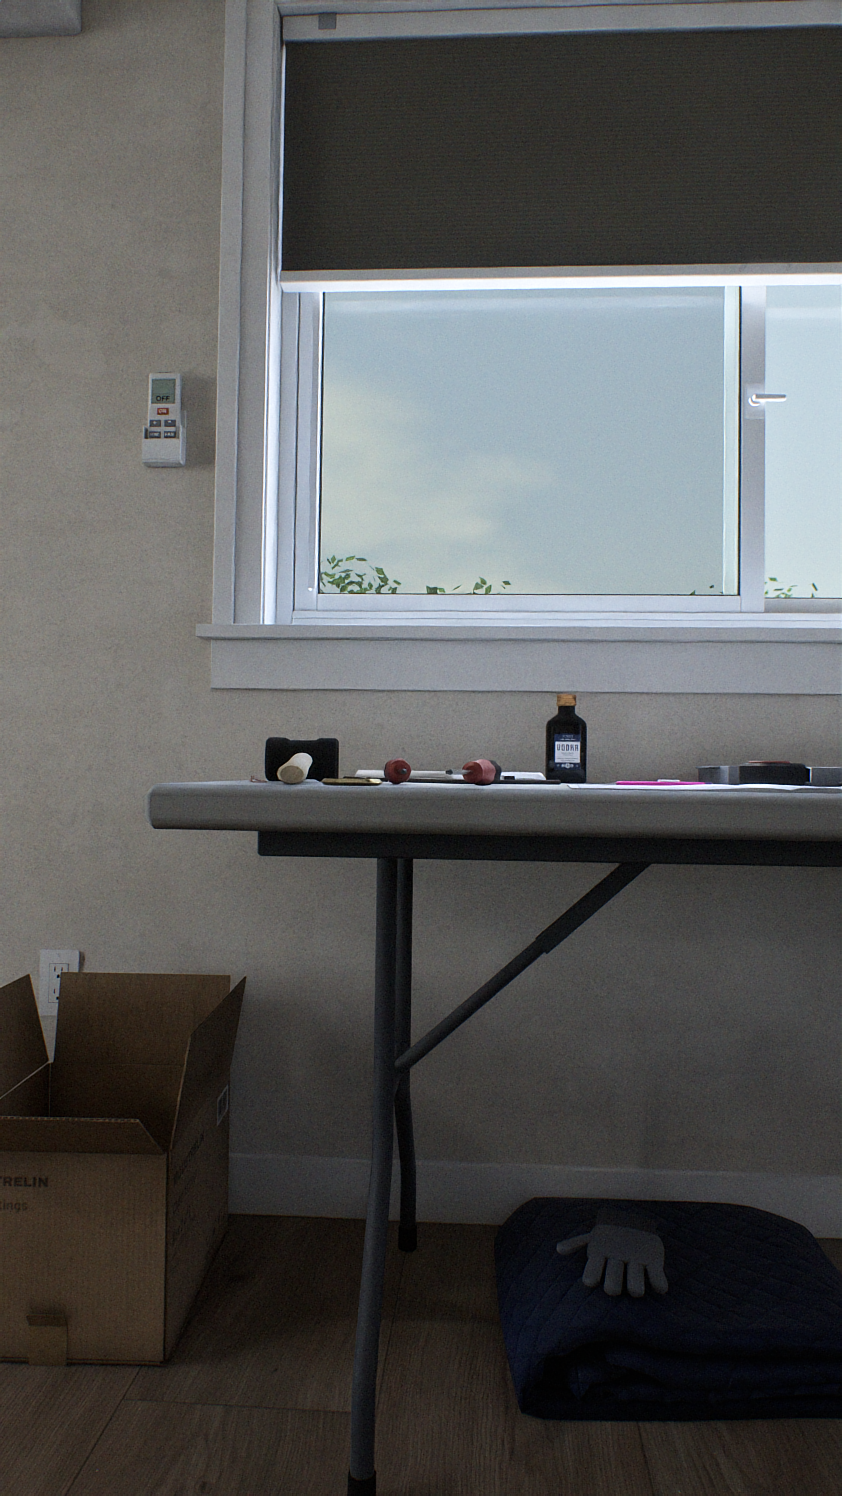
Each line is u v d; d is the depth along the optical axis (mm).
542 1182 1770
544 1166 1774
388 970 1260
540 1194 1770
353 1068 1810
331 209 1883
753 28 1842
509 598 1908
